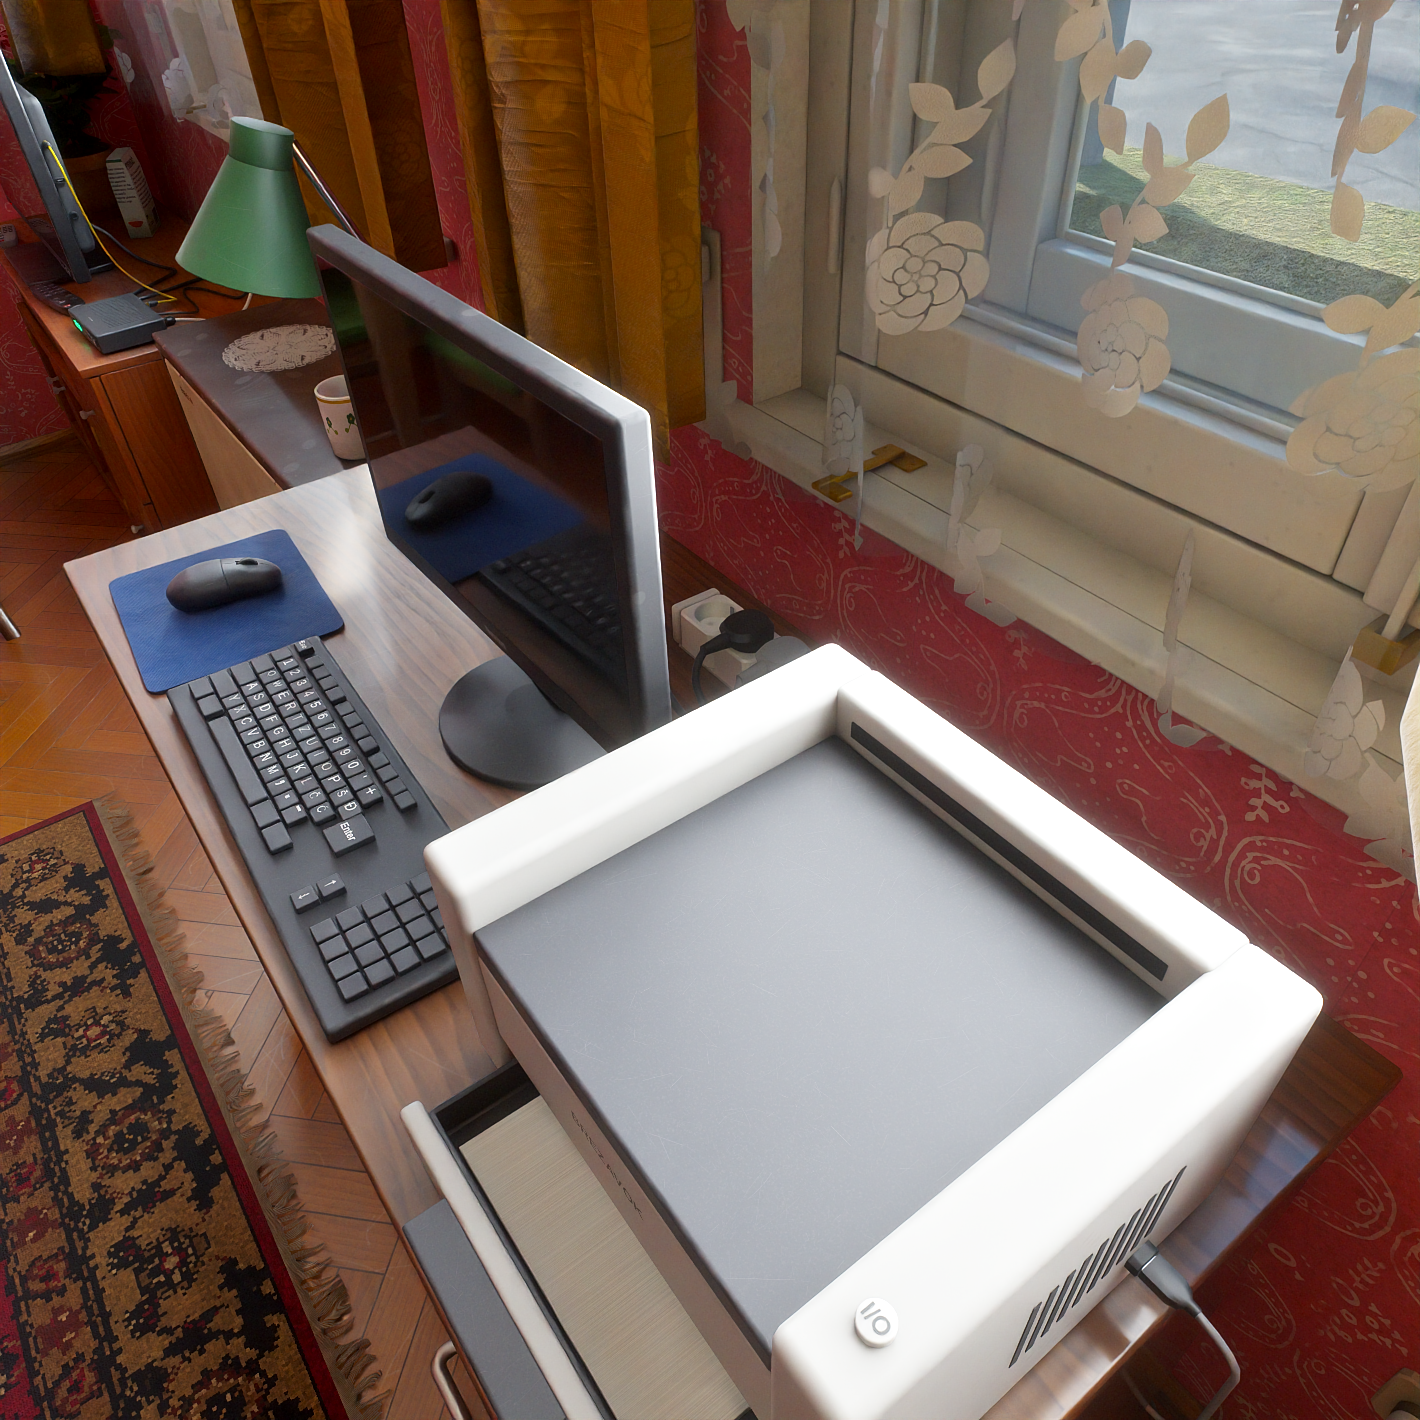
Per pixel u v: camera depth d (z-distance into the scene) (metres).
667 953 0.572
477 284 1.485
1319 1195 0.882
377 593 1.128
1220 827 0.807
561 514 0.679
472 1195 0.588
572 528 0.675
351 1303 1.313
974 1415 0.521
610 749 0.787
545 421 0.641
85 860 1.862
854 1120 0.498
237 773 0.896
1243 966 0.512
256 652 1.052
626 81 0.712
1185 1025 0.489
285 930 0.779
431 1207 0.585
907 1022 0.535
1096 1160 0.444
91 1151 1.462
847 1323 0.401
